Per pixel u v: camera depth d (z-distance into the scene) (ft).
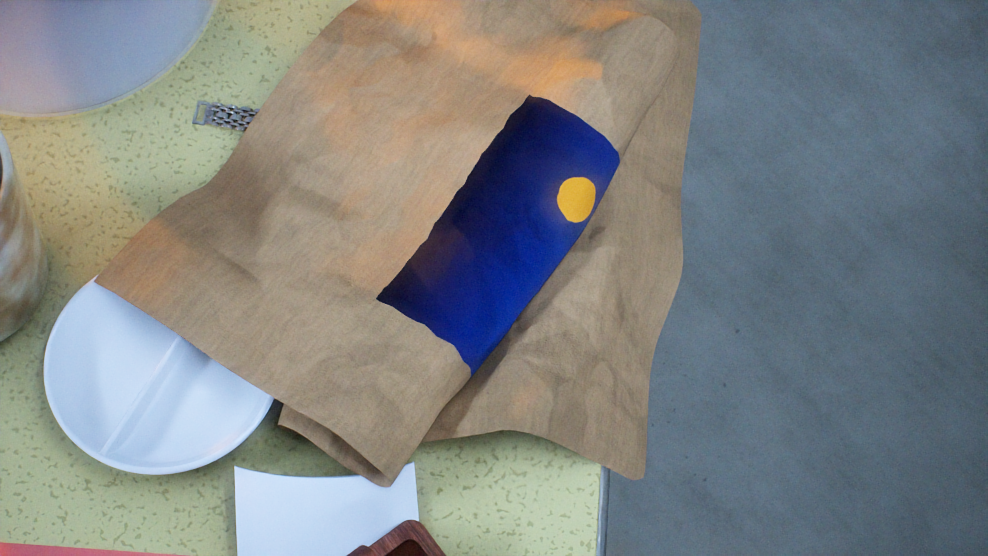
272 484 2.883
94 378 2.998
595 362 3.000
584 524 2.937
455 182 3.049
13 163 2.830
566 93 3.084
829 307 5.764
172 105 3.203
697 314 5.755
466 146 3.069
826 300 5.772
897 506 5.535
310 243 3.034
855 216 5.875
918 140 5.972
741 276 5.801
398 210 3.054
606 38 3.133
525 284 2.997
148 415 2.974
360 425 2.861
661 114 3.228
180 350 2.990
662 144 3.221
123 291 2.986
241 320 2.967
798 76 6.054
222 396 2.987
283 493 2.876
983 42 6.101
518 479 2.964
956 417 5.636
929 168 5.936
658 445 5.602
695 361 5.699
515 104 3.093
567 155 3.055
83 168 3.159
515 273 2.993
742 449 5.598
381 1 3.251
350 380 2.888
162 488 2.957
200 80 3.220
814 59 6.077
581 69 3.104
